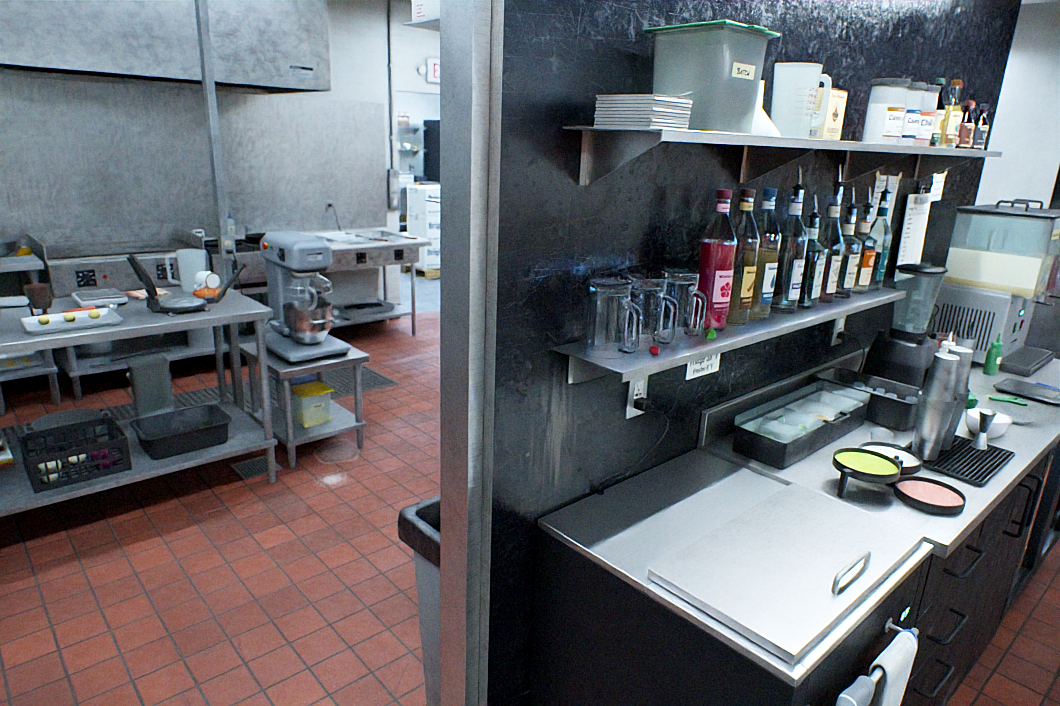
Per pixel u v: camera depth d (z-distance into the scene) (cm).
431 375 514.2
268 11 418.0
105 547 289.1
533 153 126.9
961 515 159.9
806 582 130.7
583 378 147.2
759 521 151.5
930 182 262.5
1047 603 277.5
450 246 131.2
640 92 142.2
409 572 280.7
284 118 551.4
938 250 287.5
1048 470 256.6
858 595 127.5
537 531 154.2
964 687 231.6
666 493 166.9
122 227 488.3
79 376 483.0
